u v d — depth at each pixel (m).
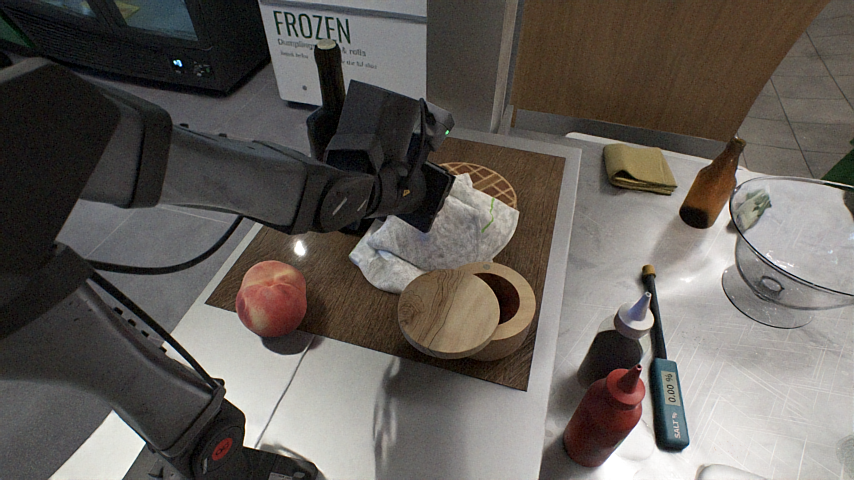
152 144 0.237
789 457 0.599
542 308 0.637
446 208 0.656
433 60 0.841
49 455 1.419
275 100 2.788
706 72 1.776
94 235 2.023
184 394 0.333
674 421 0.605
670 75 1.819
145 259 1.935
